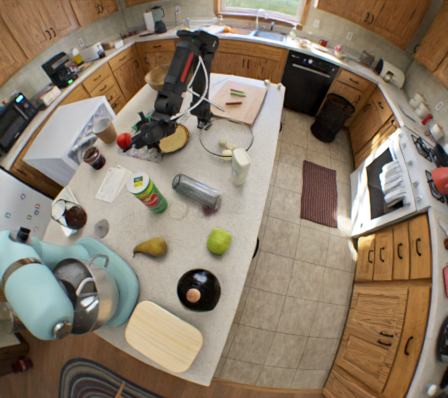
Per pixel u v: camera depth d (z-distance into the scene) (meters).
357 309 0.967
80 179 0.626
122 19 1.480
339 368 0.802
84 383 0.820
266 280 1.300
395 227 0.862
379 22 0.682
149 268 0.494
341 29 1.104
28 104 0.801
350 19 0.837
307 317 1.161
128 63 1.623
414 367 0.289
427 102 0.841
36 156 0.763
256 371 0.995
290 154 1.778
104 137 0.624
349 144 1.877
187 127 0.716
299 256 1.367
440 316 0.325
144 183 0.407
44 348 0.898
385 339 0.579
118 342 0.393
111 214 0.562
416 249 0.605
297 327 1.133
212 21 1.522
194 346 0.347
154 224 0.549
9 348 0.585
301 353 1.036
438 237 0.488
